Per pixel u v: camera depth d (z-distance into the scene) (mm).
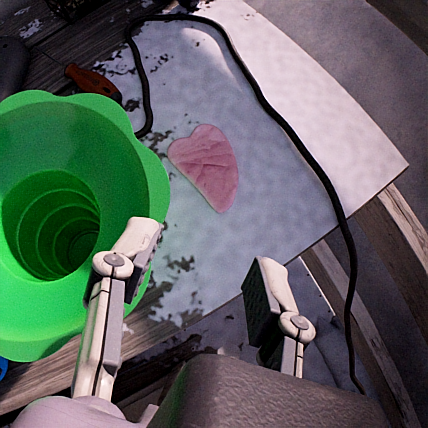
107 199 196
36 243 262
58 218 275
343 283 569
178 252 272
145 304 270
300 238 238
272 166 262
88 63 363
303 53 275
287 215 247
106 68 351
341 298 566
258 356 86
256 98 282
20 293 198
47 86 373
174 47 329
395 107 490
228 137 283
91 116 190
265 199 257
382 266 575
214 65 307
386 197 329
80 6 372
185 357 917
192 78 312
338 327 750
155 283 272
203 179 276
